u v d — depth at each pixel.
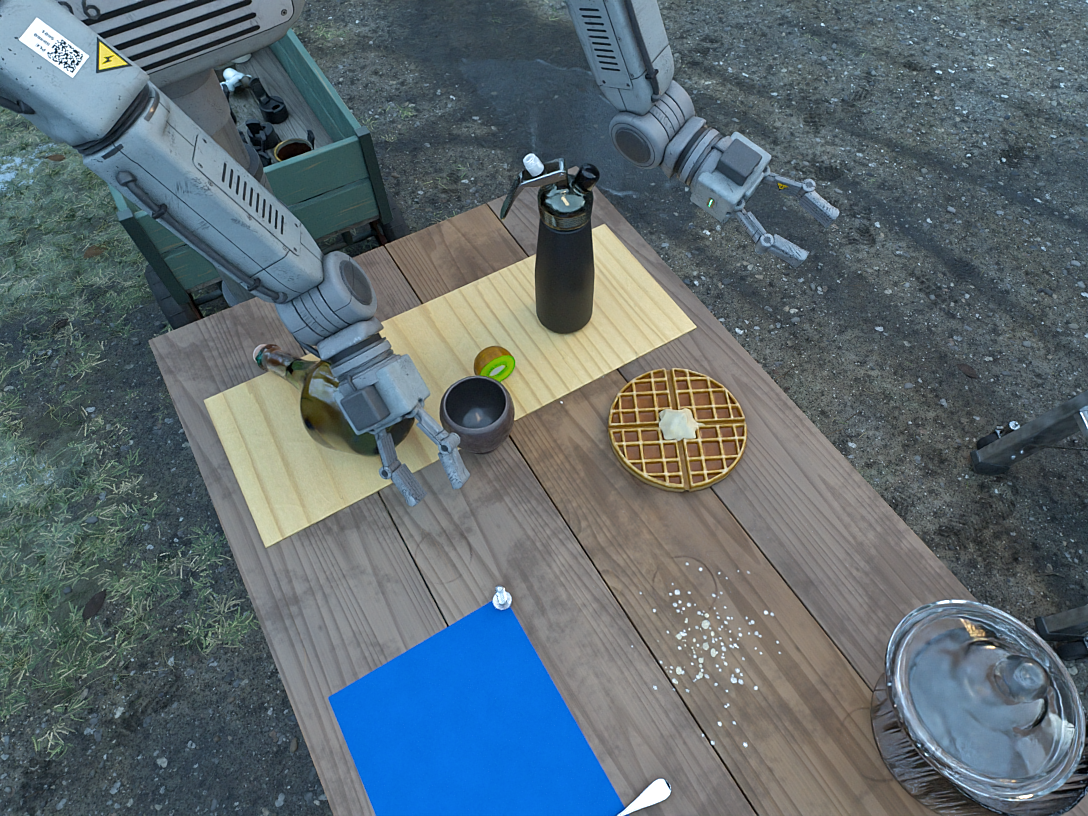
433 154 2.346
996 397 1.867
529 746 0.736
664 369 0.960
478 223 1.124
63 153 2.320
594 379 0.969
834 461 0.909
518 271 1.069
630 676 0.772
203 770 1.407
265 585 0.822
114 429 1.802
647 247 1.100
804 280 2.073
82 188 2.249
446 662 0.778
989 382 1.891
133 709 1.464
